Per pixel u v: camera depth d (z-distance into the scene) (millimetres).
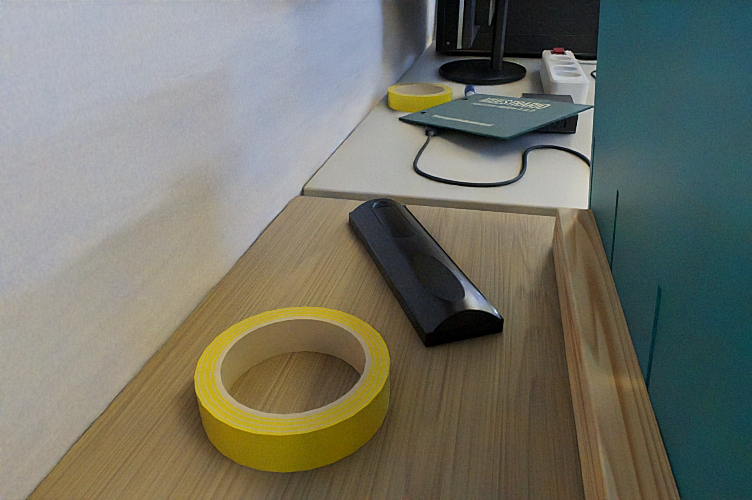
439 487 250
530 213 530
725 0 160
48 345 255
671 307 216
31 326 244
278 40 480
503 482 252
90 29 262
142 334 326
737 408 152
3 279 227
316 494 247
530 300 383
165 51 321
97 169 275
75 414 277
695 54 187
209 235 394
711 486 172
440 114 773
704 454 179
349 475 256
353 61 729
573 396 292
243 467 260
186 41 342
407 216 466
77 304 271
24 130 231
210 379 279
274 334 325
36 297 245
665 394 225
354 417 258
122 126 291
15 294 234
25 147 232
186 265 367
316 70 587
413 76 1076
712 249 171
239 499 245
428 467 259
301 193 578
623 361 272
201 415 277
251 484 252
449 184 575
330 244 459
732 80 155
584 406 262
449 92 845
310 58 565
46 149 243
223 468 260
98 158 275
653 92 243
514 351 334
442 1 1222
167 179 336
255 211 468
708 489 175
